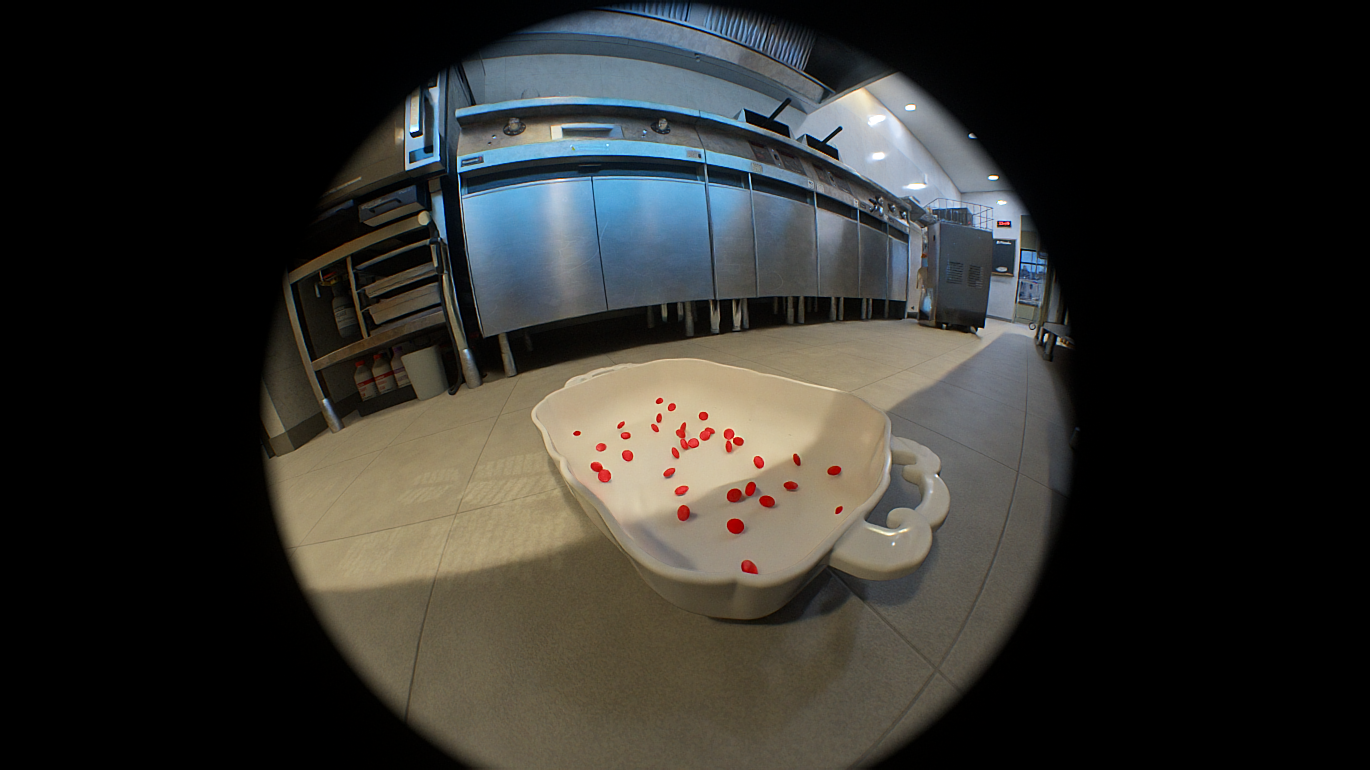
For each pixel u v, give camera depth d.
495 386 0.711
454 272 0.611
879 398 0.386
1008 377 0.409
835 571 0.148
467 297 0.866
